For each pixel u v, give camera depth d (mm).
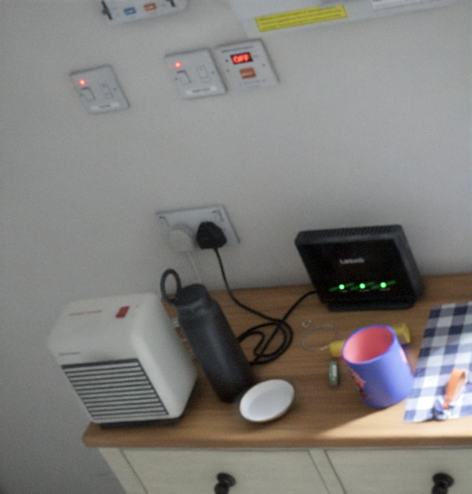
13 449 3146
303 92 2147
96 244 2560
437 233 2241
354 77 2091
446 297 2232
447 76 2027
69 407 2947
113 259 2571
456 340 2130
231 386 2197
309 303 2369
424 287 2251
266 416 2154
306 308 2360
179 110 2264
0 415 3069
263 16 1967
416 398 2054
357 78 2091
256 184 2314
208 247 2408
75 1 2186
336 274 2274
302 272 2414
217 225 2398
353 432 2049
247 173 2304
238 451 2190
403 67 2046
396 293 2249
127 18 2136
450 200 2185
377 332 2086
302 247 2263
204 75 2182
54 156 2443
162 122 2296
